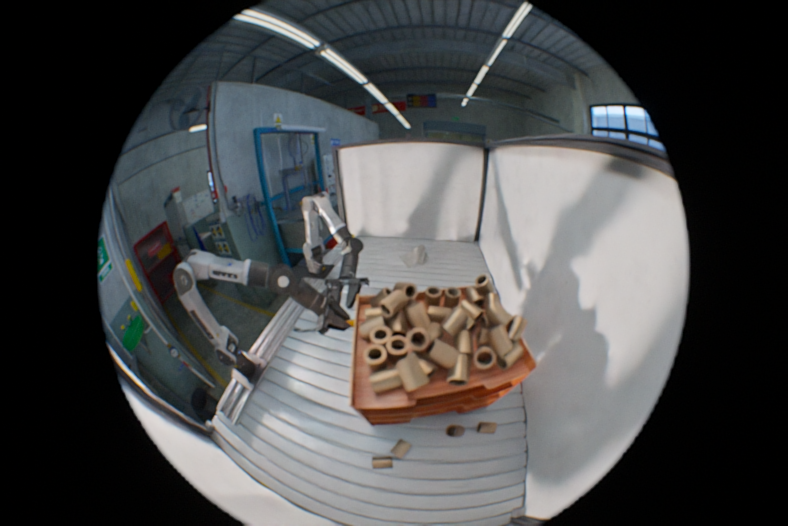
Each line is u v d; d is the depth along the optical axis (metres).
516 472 0.173
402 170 1.029
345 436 0.331
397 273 0.934
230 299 1.926
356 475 0.235
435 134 6.557
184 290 0.214
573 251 0.283
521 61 1.569
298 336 0.614
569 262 0.298
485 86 4.232
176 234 1.657
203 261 0.245
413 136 6.818
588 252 0.231
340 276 0.567
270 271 0.349
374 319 0.333
